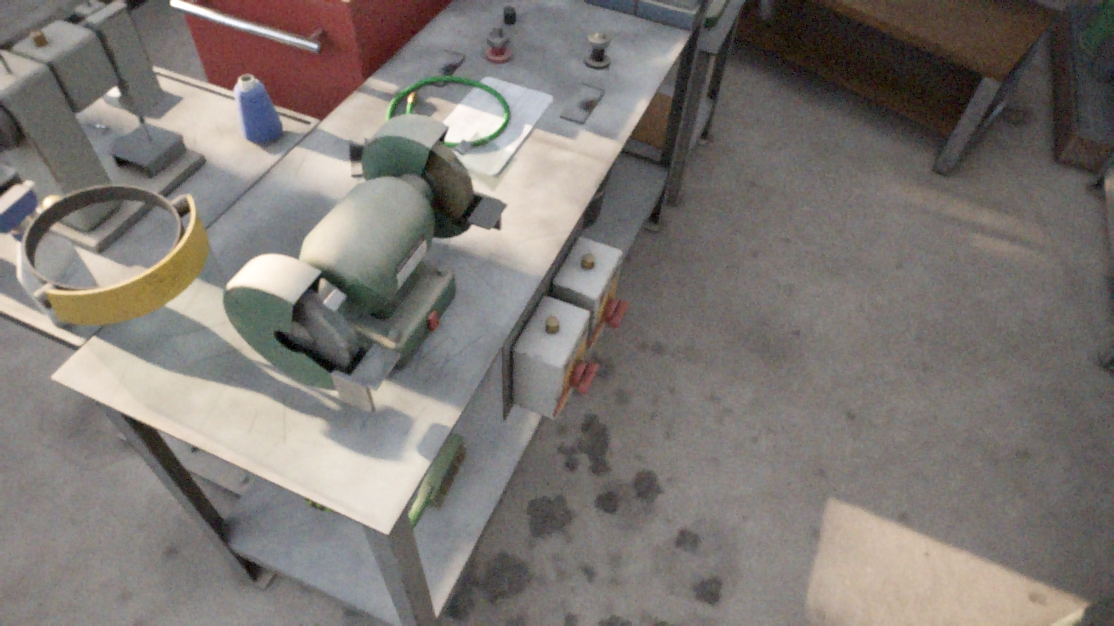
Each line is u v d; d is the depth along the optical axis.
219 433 0.982
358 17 1.455
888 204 2.610
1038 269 2.449
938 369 2.158
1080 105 2.814
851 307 2.291
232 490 1.780
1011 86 2.854
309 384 0.968
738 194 2.594
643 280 2.309
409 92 1.477
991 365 2.179
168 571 1.660
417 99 1.462
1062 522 1.869
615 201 2.201
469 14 1.689
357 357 0.981
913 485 1.912
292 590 1.652
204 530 1.452
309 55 1.552
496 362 1.808
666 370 2.097
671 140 2.242
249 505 1.540
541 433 1.945
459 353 1.088
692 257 2.385
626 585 1.706
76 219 1.192
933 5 2.645
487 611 1.650
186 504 1.346
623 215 2.165
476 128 1.422
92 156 1.168
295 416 1.005
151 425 0.984
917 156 2.797
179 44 2.977
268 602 1.632
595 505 1.826
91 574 1.645
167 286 0.878
